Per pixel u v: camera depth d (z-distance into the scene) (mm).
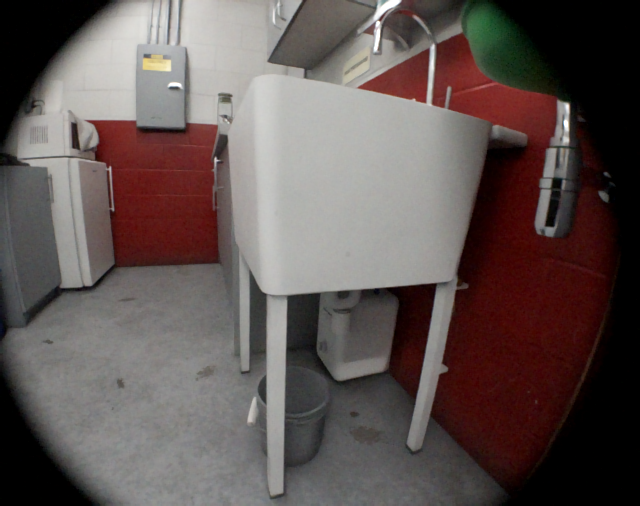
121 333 1271
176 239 2343
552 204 321
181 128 2060
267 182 420
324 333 1050
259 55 2165
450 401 800
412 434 737
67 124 1463
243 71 2163
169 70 1911
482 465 674
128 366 1043
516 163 591
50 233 1492
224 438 769
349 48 1273
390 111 437
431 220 533
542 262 549
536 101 524
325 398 741
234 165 722
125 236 2204
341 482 654
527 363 580
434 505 583
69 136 1494
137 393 907
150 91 1910
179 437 755
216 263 2500
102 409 815
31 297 1266
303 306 1215
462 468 681
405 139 461
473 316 727
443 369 802
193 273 2197
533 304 570
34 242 1317
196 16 1935
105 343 1177
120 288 1807
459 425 763
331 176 441
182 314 1510
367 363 999
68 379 921
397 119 445
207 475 650
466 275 747
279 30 1348
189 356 1146
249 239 575
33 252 1305
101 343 1173
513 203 607
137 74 1848
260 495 611
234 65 2129
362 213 479
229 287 1270
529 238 576
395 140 456
